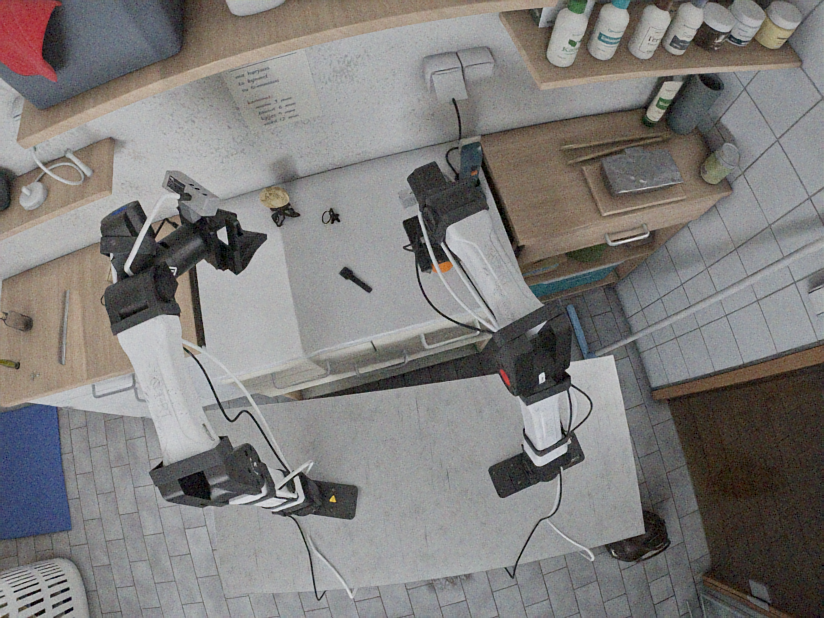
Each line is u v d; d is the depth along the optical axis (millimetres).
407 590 1537
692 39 696
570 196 1024
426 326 973
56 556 1535
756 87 841
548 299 1747
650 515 1528
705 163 1012
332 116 876
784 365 973
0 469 1628
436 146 1063
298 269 976
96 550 1551
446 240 655
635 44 659
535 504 881
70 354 923
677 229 1309
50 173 593
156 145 786
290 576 841
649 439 1683
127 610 1484
